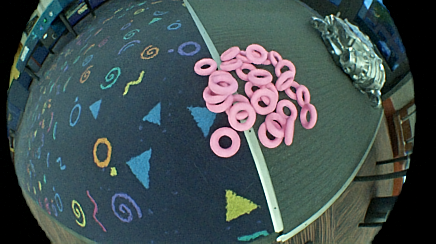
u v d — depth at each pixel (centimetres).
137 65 42.8
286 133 26.6
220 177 28.4
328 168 26.7
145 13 65.4
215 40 46.5
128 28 57.8
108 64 45.0
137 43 49.1
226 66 35.5
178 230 22.6
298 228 20.3
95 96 38.3
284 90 37.3
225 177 28.4
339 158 27.3
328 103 35.5
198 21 53.4
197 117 34.3
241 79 38.7
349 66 32.1
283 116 32.0
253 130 32.5
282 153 29.9
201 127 33.2
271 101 30.9
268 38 48.2
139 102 36.4
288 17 61.9
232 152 28.8
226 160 30.0
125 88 38.8
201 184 27.8
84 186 24.4
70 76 46.5
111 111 35.4
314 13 80.8
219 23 52.4
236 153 30.6
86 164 27.8
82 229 15.5
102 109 35.8
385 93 29.5
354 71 30.6
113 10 90.4
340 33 33.4
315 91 37.4
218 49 44.2
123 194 25.6
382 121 30.4
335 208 20.2
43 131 31.0
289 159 29.1
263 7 65.5
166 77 39.7
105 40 56.0
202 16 56.1
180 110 35.1
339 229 15.0
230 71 39.9
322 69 42.4
